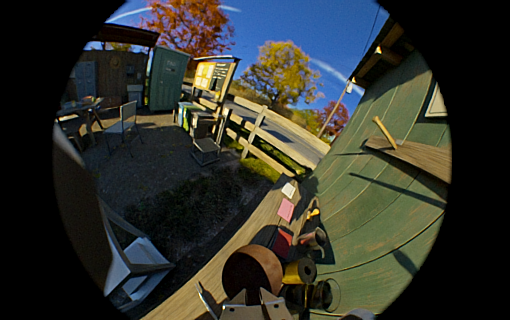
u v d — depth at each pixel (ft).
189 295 0.310
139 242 1.245
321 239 0.906
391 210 0.389
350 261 0.462
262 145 12.056
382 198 0.563
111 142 2.853
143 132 4.899
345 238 0.738
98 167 1.699
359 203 0.881
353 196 1.070
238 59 4.370
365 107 1.752
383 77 0.946
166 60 5.254
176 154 4.980
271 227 1.154
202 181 4.373
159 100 7.333
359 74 1.763
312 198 2.020
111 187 1.791
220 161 6.177
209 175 4.926
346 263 0.482
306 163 4.979
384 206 0.492
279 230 1.109
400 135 0.520
